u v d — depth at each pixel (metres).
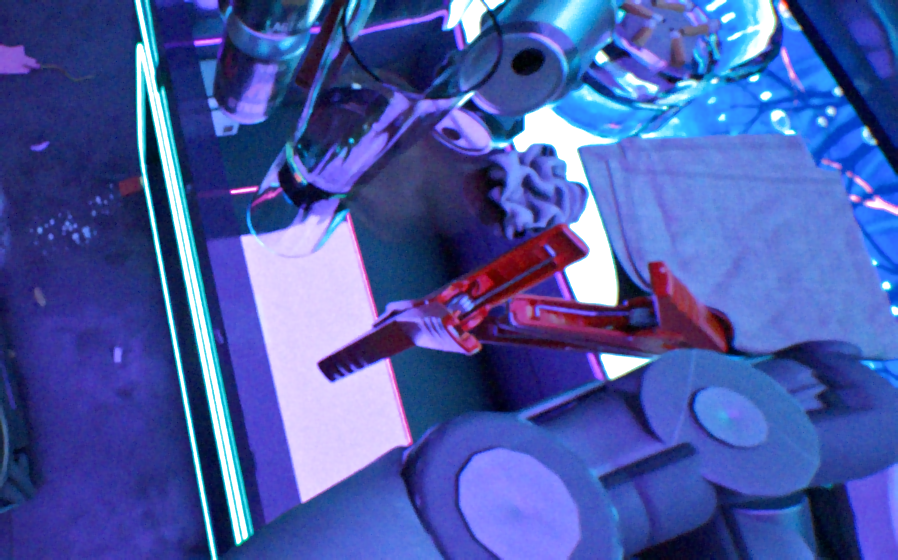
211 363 0.389
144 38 0.486
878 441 0.067
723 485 0.065
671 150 0.369
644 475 0.066
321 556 0.062
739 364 0.071
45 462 0.783
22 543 0.750
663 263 0.262
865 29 0.532
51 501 0.767
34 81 0.987
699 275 0.338
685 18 0.385
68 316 0.852
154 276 0.874
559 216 0.339
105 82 0.989
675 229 0.348
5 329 0.844
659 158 0.366
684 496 0.065
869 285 0.338
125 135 0.955
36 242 0.890
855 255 0.344
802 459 0.065
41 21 1.030
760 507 0.076
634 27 0.384
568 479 0.065
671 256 0.343
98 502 0.768
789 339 0.321
